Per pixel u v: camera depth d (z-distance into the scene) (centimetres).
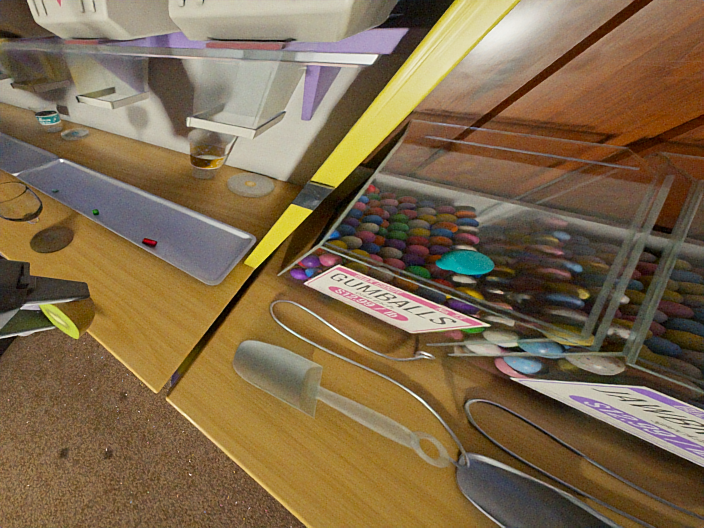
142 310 30.3
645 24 21.2
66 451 74.9
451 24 9.6
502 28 25.4
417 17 24.0
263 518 63.5
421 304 22.7
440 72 10.7
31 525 64.1
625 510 18.2
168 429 77.9
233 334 29.3
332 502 19.1
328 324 29.5
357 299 27.8
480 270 18.1
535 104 27.8
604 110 25.5
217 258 35.8
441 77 10.8
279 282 34.6
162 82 51.2
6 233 42.4
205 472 70.3
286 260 37.6
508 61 26.7
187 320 29.1
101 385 87.9
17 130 82.5
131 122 67.4
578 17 22.7
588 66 24.2
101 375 90.4
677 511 18.1
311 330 29.3
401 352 27.1
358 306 28.7
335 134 39.0
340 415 23.1
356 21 10.6
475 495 18.9
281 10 10.0
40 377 90.7
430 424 22.4
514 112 29.1
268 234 26.8
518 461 20.4
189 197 48.5
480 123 31.8
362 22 11.4
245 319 30.6
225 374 26.1
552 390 21.3
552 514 18.1
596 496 18.8
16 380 90.2
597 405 19.8
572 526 17.6
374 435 21.9
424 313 23.4
